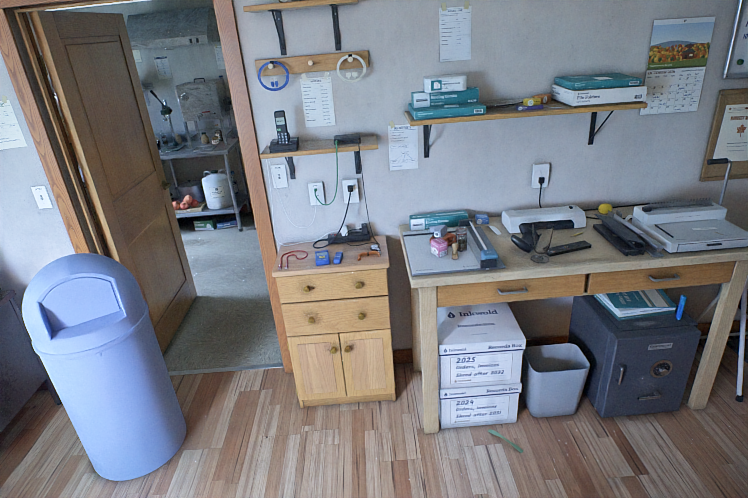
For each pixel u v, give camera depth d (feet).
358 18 6.547
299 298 7.211
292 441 7.621
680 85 7.028
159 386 7.127
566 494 6.397
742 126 7.317
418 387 8.528
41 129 7.007
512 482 6.637
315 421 7.976
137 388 6.735
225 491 6.860
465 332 7.103
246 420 8.111
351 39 6.662
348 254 7.362
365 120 7.161
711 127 7.335
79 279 6.128
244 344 10.111
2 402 7.424
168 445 7.392
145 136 9.997
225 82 15.553
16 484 7.197
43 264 8.048
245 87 6.847
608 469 6.688
